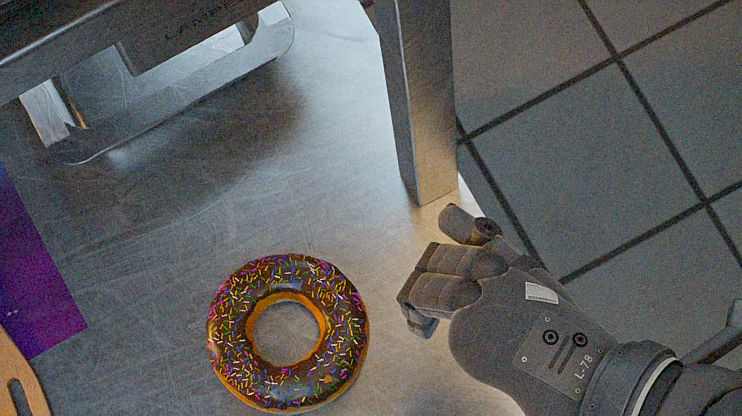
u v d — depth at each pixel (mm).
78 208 1195
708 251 2117
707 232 2121
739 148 2138
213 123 1204
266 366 1147
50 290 1184
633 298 2108
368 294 1185
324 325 1156
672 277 2112
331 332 1148
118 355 1178
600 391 885
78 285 1186
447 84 997
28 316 1181
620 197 2128
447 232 950
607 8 2167
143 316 1182
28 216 1192
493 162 2135
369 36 1215
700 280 2111
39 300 1183
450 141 1095
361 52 1213
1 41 689
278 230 1192
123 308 1183
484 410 1172
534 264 944
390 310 1183
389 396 1174
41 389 1165
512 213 2126
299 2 1219
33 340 1178
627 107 2146
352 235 1192
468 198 1196
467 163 2135
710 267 2114
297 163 1200
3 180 1196
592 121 2143
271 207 1195
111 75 1207
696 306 2106
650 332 2101
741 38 2161
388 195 1196
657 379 884
